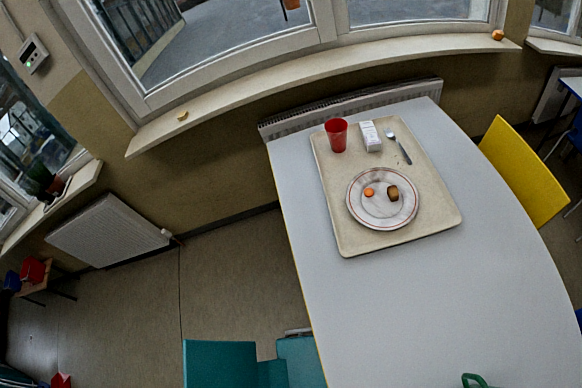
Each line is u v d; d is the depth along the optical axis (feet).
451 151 2.079
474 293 1.376
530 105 3.927
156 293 4.733
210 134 3.257
